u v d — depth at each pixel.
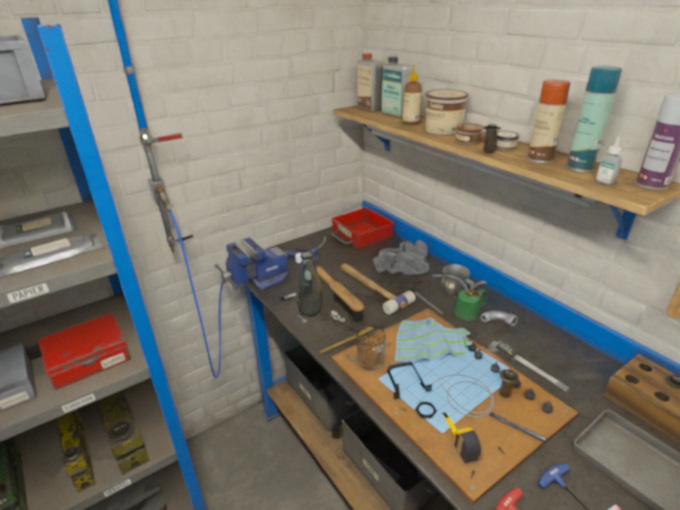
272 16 1.526
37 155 1.305
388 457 1.778
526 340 1.352
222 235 1.764
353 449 1.716
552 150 1.153
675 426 1.037
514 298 1.507
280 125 1.713
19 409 1.162
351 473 1.724
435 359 1.262
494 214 1.508
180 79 1.442
